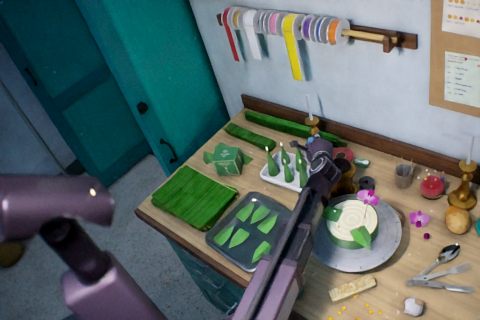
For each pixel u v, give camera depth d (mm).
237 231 1386
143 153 3251
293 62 1332
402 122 1339
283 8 1358
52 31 2428
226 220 1423
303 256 990
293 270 927
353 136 1526
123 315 753
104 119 2905
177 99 1729
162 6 1562
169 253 2516
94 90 2776
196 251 1377
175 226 1483
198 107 1865
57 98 2602
